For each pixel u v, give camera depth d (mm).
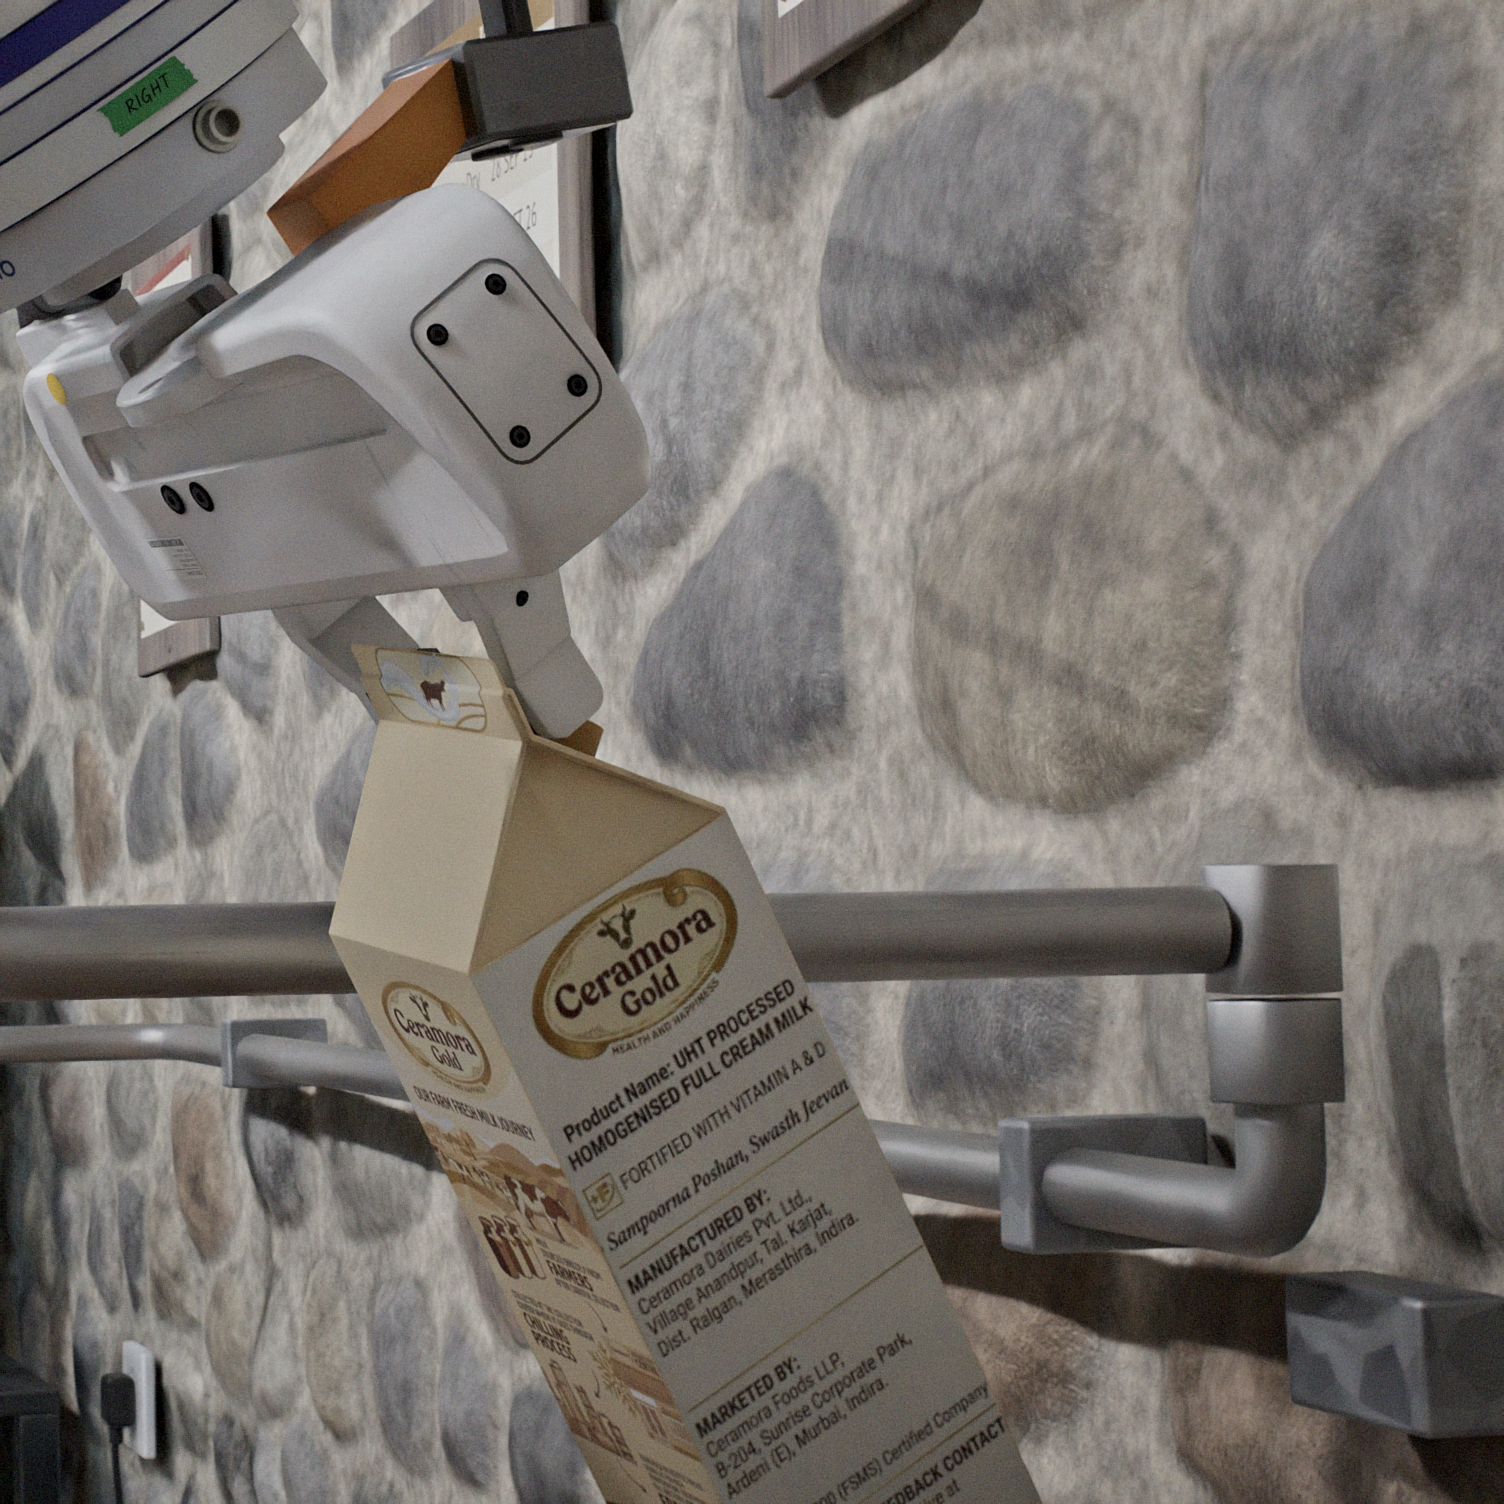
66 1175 3415
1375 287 1154
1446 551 1102
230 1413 2754
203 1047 2484
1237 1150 1098
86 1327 3262
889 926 1062
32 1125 3604
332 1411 2418
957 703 1454
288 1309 2567
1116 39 1352
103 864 3229
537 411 740
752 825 1706
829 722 1601
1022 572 1394
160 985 1015
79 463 888
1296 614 1219
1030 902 1076
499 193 2001
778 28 1601
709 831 812
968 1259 1441
